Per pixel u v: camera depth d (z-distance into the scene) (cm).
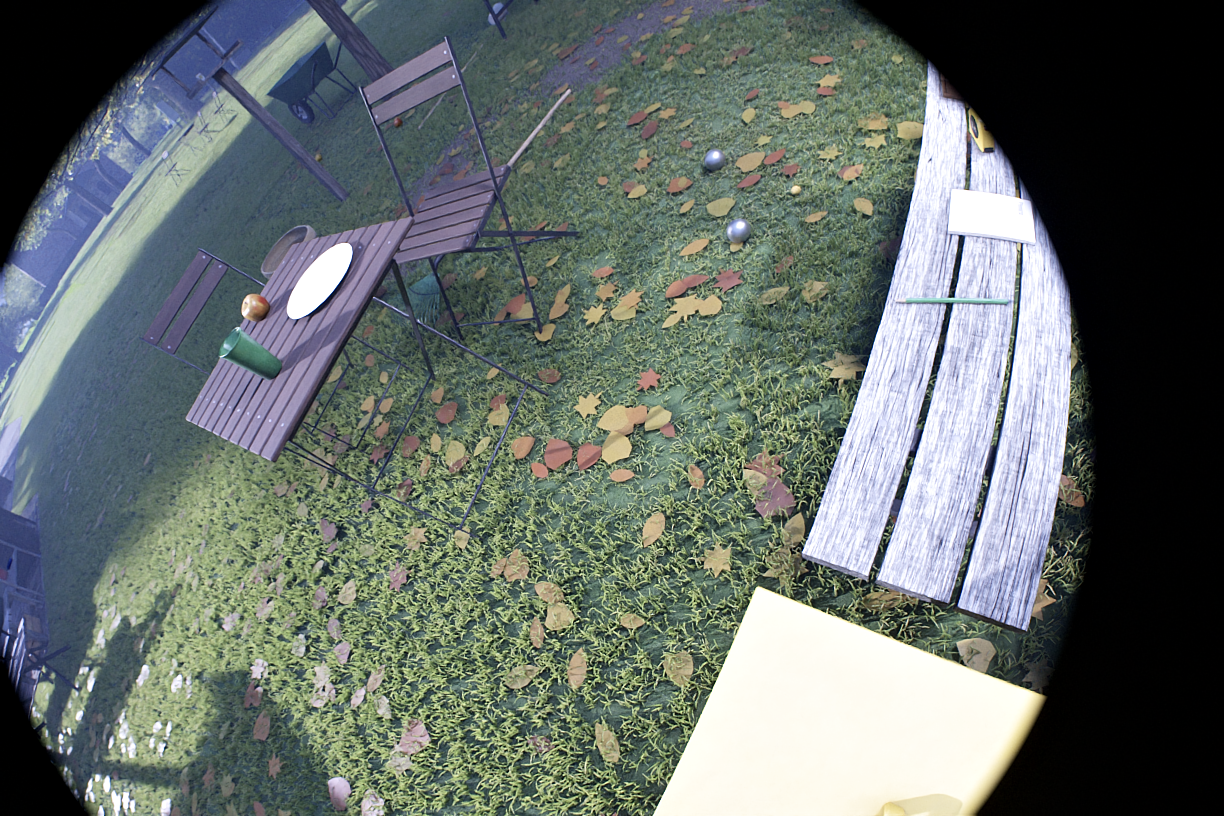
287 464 225.7
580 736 109.9
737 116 173.2
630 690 111.0
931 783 35.0
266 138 673.6
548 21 306.6
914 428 63.5
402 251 167.2
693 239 156.9
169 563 254.3
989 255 65.9
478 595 143.6
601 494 136.5
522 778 114.6
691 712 102.5
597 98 225.9
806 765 40.8
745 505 115.2
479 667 133.5
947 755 35.3
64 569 367.7
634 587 120.8
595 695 113.2
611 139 204.9
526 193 219.4
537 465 149.5
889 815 34.0
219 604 214.0
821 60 161.3
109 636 263.0
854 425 68.1
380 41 573.1
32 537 466.1
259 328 127.8
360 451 204.1
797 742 42.0
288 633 178.8
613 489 135.2
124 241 1378.1
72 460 504.7
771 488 111.3
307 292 119.1
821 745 40.9
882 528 61.0
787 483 112.2
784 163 152.0
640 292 158.3
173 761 183.4
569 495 141.8
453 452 171.4
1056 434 52.8
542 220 204.5
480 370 185.9
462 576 149.1
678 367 140.9
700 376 134.5
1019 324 60.2
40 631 356.8
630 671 112.9
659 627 113.7
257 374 107.1
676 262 158.0
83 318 1137.7
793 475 112.2
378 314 245.7
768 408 122.0
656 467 129.9
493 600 140.2
